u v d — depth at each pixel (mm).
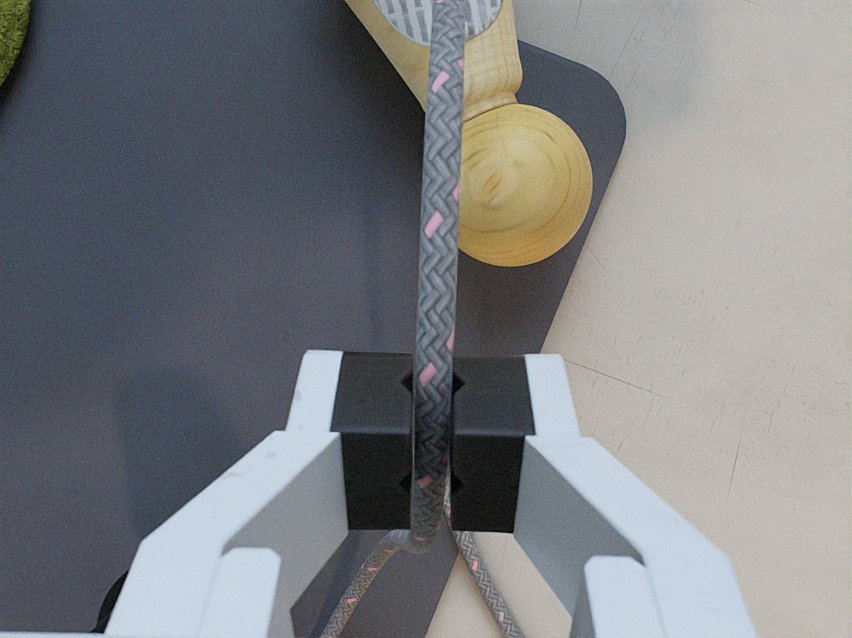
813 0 213
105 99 219
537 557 90
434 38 96
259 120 217
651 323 218
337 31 215
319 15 215
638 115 216
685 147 216
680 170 216
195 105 218
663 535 71
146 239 219
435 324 89
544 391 90
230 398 220
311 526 85
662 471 219
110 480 222
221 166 218
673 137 216
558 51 216
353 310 218
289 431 84
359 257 217
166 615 64
